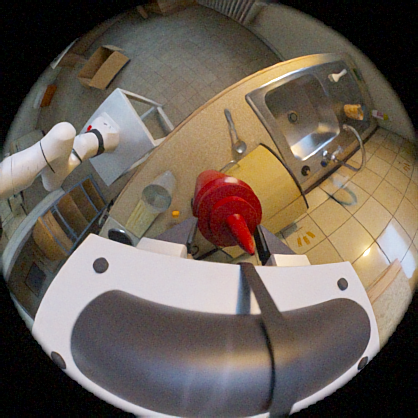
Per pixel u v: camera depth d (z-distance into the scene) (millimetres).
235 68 785
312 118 503
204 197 90
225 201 83
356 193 359
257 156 443
